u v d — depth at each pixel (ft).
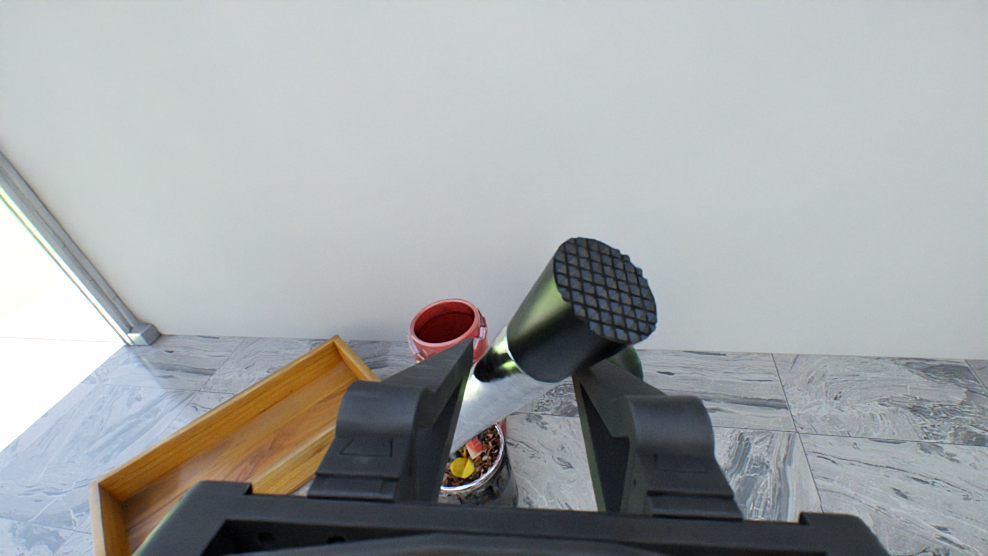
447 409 0.544
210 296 2.438
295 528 0.318
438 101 1.574
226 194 2.004
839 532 0.320
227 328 2.574
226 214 2.073
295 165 1.844
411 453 0.390
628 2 1.297
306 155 1.806
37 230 2.251
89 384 2.474
